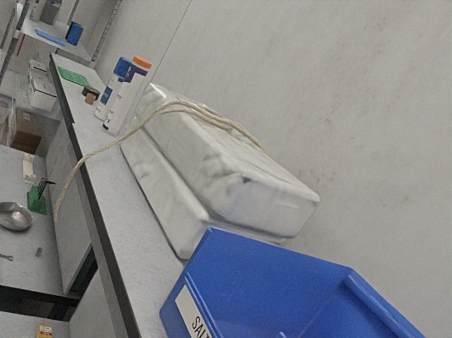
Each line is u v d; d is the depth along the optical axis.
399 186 0.574
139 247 0.581
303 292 0.510
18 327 1.134
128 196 0.720
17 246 1.443
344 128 0.684
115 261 0.528
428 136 0.559
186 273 0.440
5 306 1.379
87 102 1.401
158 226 0.667
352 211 0.626
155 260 0.569
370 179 0.616
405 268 0.535
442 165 0.533
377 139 0.625
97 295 1.100
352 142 0.663
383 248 0.568
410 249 0.537
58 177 1.826
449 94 0.551
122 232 0.598
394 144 0.599
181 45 1.345
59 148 1.971
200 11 1.295
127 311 0.462
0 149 2.060
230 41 1.084
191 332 0.402
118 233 0.591
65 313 1.396
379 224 0.583
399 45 0.640
